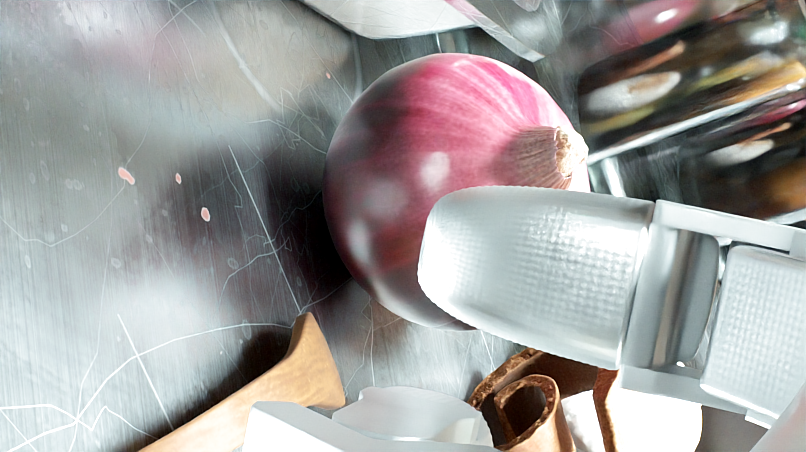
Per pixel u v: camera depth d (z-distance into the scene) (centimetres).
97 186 29.1
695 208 20.0
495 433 40.7
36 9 29.2
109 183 29.5
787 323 18.2
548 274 20.1
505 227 20.4
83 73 29.9
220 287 31.9
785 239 19.8
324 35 40.3
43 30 29.2
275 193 35.3
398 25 40.5
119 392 27.8
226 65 35.1
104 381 27.5
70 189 28.4
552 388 39.3
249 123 35.2
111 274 28.7
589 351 20.2
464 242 20.6
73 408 26.5
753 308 18.8
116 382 27.8
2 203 26.5
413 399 17.5
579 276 20.0
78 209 28.4
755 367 18.6
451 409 17.3
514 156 34.2
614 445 37.9
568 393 41.8
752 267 18.9
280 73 37.4
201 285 31.3
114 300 28.5
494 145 34.3
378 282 35.1
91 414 26.9
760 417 19.3
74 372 26.8
